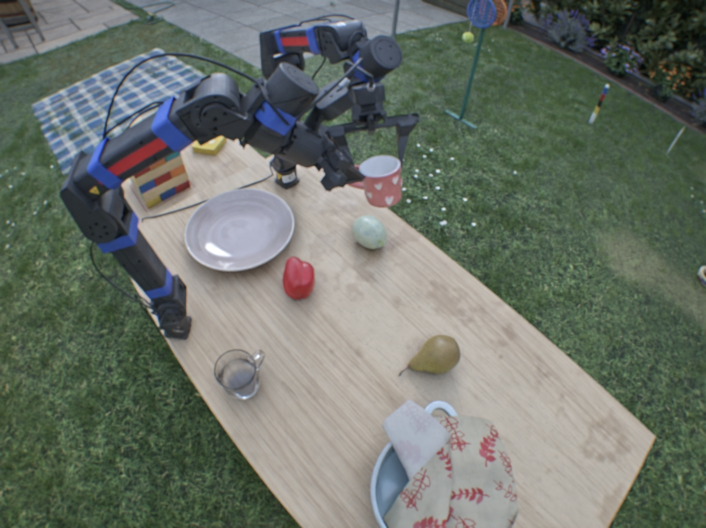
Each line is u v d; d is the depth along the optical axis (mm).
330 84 514
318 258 962
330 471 667
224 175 1407
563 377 795
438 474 583
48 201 1874
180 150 468
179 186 1324
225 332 826
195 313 850
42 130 2346
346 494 643
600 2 3585
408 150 2248
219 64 419
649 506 1101
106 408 1245
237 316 852
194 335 817
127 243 560
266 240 976
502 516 543
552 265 1778
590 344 1522
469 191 2058
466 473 583
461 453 602
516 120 2581
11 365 1295
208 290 889
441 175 2125
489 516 544
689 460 1198
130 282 1575
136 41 3381
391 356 815
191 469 1162
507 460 596
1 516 975
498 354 827
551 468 673
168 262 931
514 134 2459
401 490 637
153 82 2731
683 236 1997
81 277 1592
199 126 443
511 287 1686
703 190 2344
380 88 552
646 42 3534
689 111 3227
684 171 2472
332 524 609
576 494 638
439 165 2179
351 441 704
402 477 652
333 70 2864
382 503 619
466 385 781
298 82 439
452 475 587
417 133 2366
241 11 3857
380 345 829
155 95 2596
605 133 2640
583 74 3375
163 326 741
